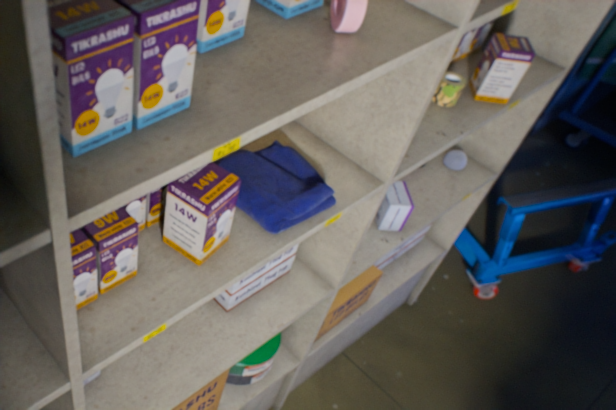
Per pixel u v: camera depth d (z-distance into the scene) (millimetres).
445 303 2029
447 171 1550
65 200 517
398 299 1916
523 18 1339
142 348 1158
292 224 944
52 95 431
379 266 1693
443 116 1175
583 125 2484
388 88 944
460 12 800
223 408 1421
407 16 825
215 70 715
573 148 2607
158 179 589
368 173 1051
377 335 1931
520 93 1240
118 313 831
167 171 591
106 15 527
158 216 941
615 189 1868
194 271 887
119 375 1117
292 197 948
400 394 1792
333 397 1777
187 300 851
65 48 505
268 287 1271
